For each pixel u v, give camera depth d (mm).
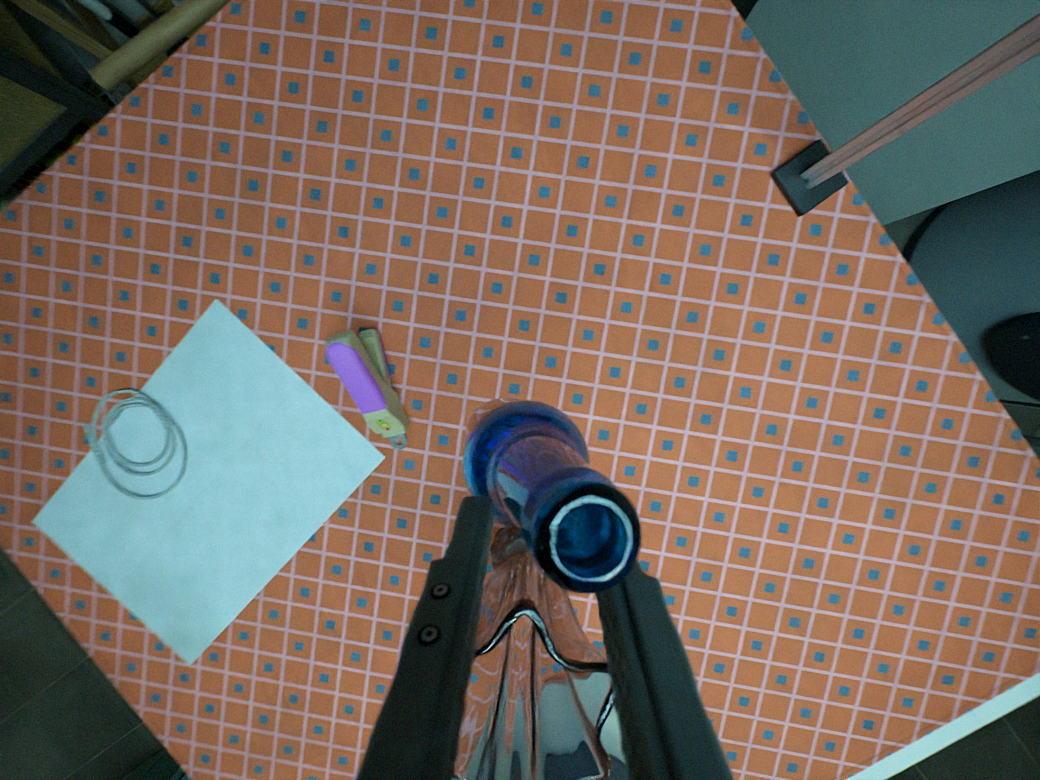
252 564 569
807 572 527
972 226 1005
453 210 509
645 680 87
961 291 1001
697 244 497
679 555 534
